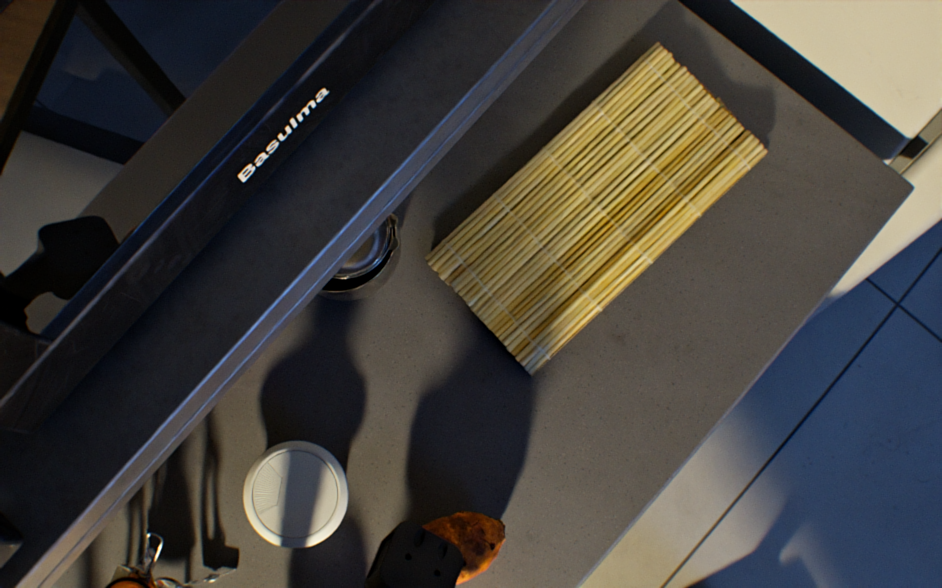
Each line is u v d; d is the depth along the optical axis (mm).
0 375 410
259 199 501
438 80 506
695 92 832
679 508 1665
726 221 820
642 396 799
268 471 781
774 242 814
